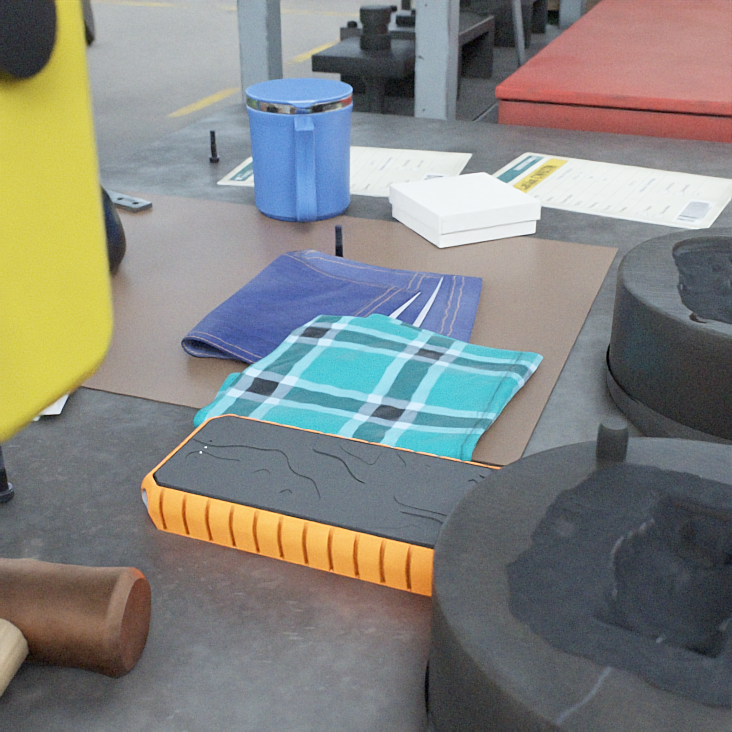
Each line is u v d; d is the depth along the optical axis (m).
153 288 0.762
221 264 0.803
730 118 1.113
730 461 0.419
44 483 0.537
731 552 0.392
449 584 0.352
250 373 0.612
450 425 0.562
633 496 0.397
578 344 0.676
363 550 0.457
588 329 0.696
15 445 0.570
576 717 0.299
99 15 7.558
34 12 0.212
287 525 0.469
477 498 0.397
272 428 0.538
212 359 0.659
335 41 6.569
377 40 1.340
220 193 0.961
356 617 0.444
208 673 0.415
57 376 0.247
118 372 0.644
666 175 0.995
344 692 0.406
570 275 0.778
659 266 0.605
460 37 1.422
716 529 0.392
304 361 0.624
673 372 0.550
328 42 6.540
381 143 1.109
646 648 0.324
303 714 0.396
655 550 0.383
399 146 1.098
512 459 0.552
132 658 0.409
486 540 0.374
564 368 0.646
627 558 0.375
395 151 1.075
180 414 0.599
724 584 0.372
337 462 0.510
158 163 1.049
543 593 0.347
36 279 0.234
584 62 1.299
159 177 1.007
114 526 0.503
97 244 0.254
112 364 0.654
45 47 0.217
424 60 1.213
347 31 1.469
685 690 0.308
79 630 0.394
